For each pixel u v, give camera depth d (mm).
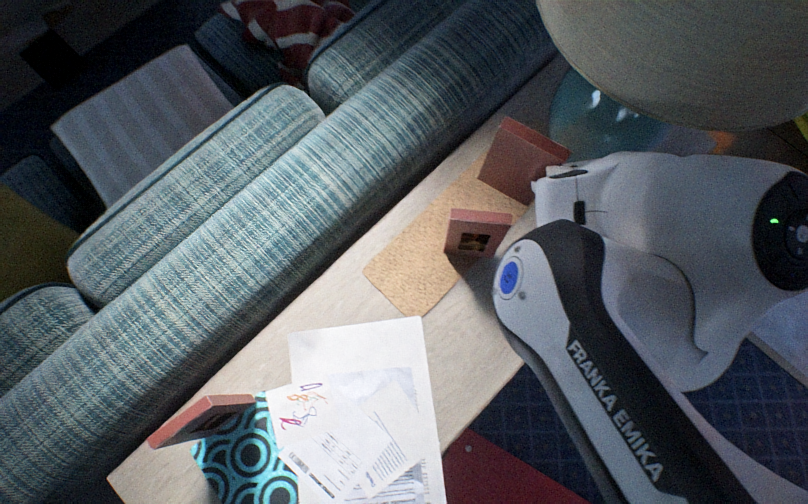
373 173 748
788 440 1409
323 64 790
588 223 405
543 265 302
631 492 217
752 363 1475
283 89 784
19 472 614
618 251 313
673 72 397
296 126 769
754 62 369
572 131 658
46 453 622
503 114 851
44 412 630
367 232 789
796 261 271
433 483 678
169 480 677
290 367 723
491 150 573
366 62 796
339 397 707
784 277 271
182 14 1887
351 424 696
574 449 1405
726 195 284
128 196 733
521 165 566
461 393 711
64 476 637
